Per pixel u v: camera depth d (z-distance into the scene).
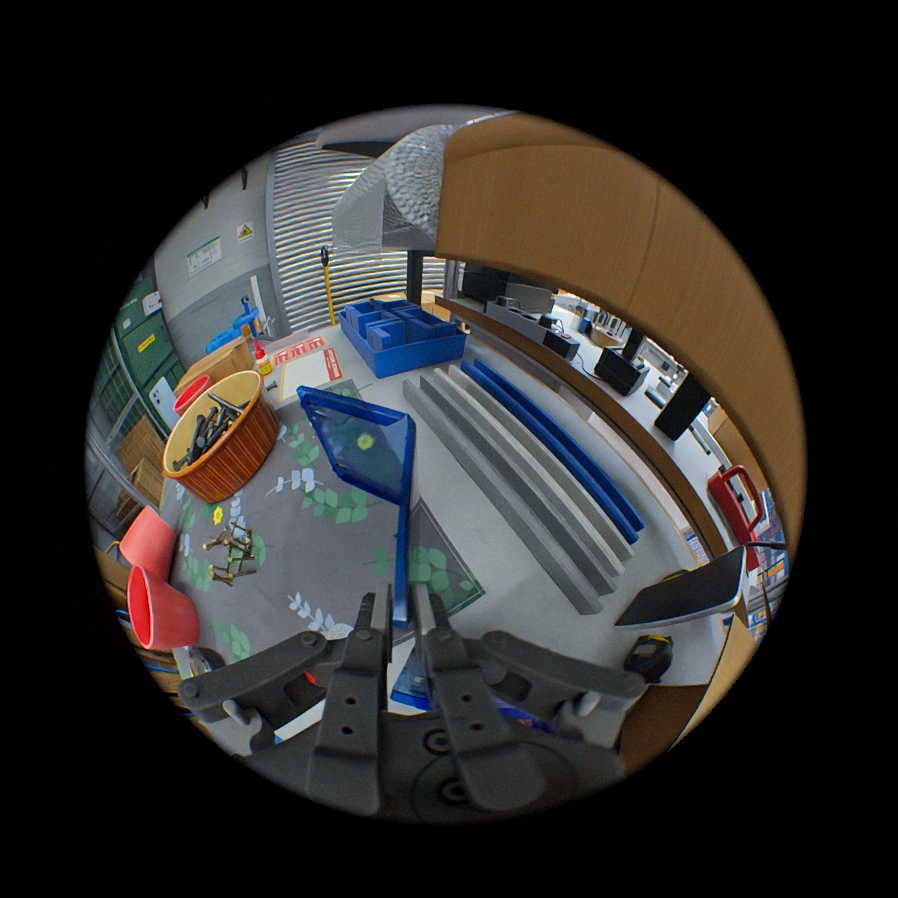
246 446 0.217
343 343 0.489
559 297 2.030
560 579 0.193
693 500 0.244
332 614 0.170
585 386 0.402
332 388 0.368
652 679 0.079
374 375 0.398
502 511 0.243
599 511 0.221
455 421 0.312
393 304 0.504
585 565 0.195
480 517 0.249
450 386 0.338
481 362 0.386
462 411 0.297
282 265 1.178
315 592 0.180
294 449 0.281
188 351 1.054
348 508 0.240
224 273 0.812
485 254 0.110
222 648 0.103
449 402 0.306
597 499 0.242
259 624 0.142
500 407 0.310
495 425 0.288
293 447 0.283
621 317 0.068
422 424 0.327
